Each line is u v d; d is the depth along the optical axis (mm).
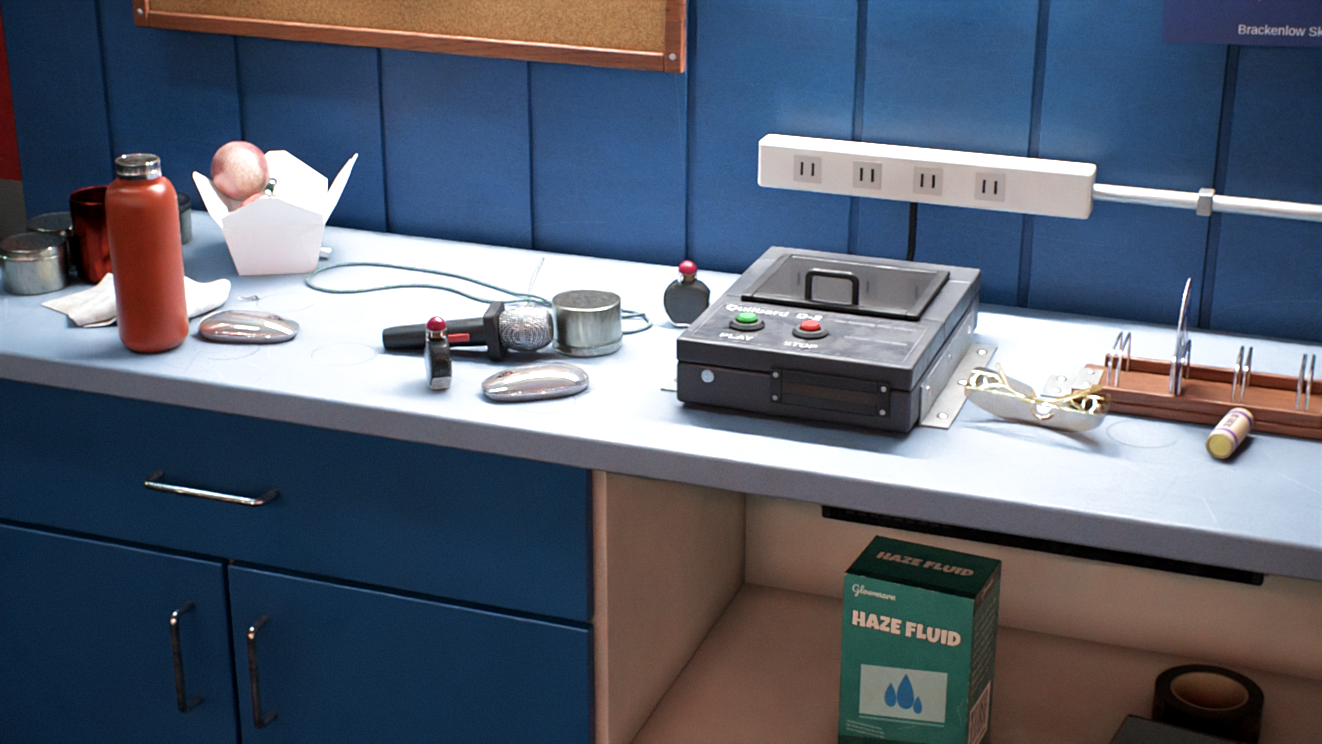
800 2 2289
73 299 2318
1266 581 2301
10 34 2688
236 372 2111
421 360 2144
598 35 2361
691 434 1960
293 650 2199
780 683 2308
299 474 2113
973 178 2238
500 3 2390
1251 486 1850
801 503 2475
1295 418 1950
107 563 2249
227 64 2580
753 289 2111
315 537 2135
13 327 2236
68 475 2224
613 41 2357
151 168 2102
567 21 2368
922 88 2275
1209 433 1965
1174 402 1986
